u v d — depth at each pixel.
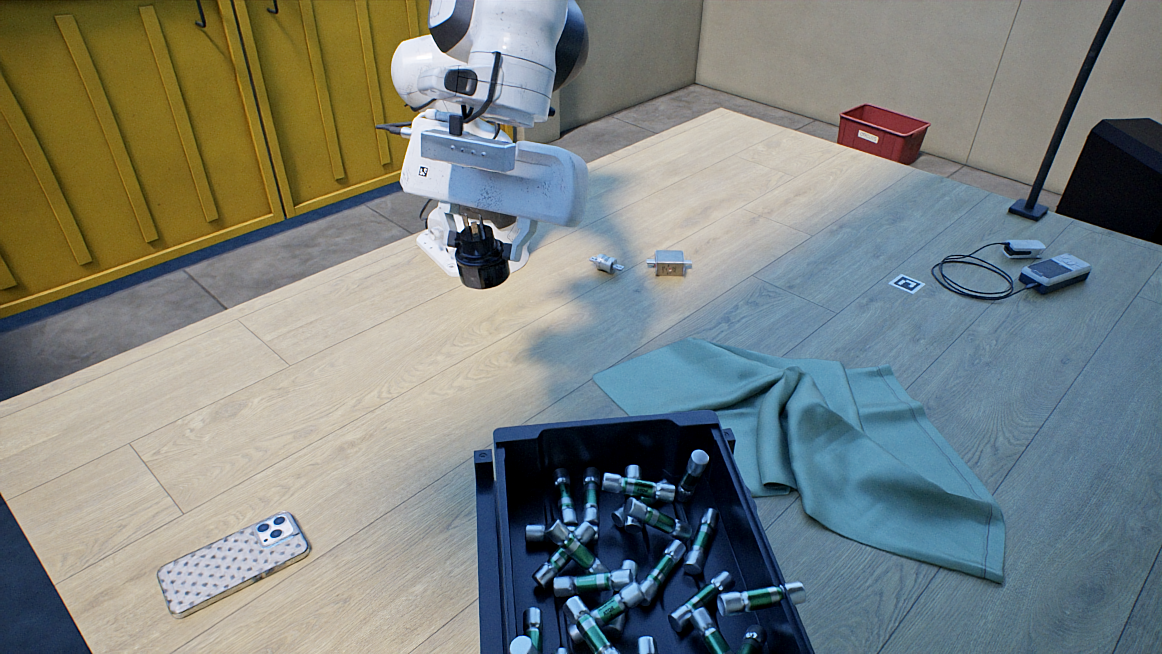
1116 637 0.795
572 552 0.510
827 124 3.992
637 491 0.547
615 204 1.573
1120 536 0.900
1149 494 0.954
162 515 0.901
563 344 1.184
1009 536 0.898
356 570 0.845
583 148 3.704
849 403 1.056
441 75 0.713
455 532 0.888
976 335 1.220
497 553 0.527
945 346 1.195
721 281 1.339
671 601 0.513
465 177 0.780
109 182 2.470
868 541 0.886
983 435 1.035
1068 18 3.075
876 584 0.842
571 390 1.095
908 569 0.858
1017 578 0.850
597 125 3.945
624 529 0.562
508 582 0.467
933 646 0.782
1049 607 0.821
